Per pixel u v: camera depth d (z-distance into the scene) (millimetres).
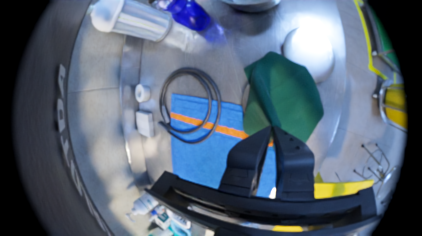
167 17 236
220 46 208
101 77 239
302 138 172
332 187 226
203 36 218
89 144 238
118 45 251
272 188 215
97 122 258
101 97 256
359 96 464
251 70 184
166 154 355
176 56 260
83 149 218
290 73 147
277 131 99
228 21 186
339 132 642
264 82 166
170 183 75
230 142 241
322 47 113
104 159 288
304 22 120
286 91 161
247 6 127
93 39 173
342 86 115
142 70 333
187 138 293
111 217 288
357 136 522
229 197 56
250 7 129
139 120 358
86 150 228
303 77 138
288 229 328
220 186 64
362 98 444
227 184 64
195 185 72
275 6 135
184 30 234
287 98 162
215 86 227
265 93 140
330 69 116
